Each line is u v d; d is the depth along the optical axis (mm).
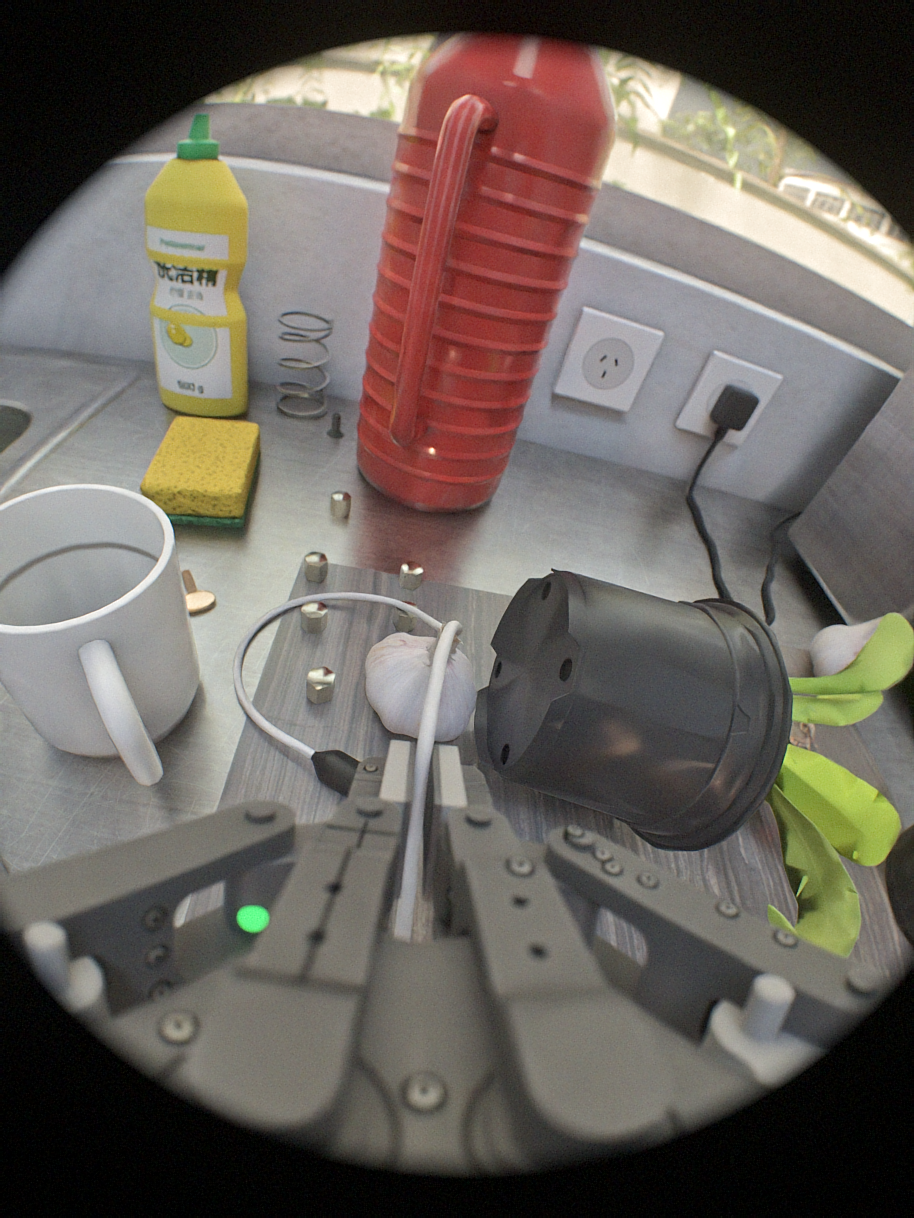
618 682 169
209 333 365
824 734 331
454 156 199
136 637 170
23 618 197
